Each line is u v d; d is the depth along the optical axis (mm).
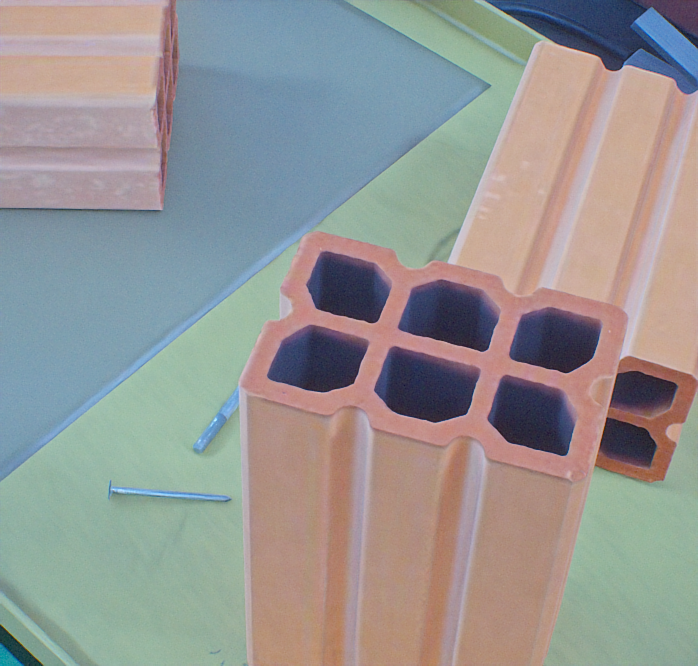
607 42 1228
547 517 625
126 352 897
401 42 1063
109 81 904
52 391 879
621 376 833
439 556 673
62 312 913
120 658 780
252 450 650
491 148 1004
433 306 675
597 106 910
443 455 618
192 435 864
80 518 829
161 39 931
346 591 717
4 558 813
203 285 928
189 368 892
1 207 956
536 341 671
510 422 654
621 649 791
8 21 936
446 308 676
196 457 855
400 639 718
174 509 835
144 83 904
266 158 992
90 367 890
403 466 629
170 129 997
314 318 649
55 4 957
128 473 848
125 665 778
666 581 816
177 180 979
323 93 1030
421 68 1048
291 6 1083
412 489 637
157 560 816
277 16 1076
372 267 671
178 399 878
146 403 876
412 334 683
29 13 940
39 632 759
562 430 643
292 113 1017
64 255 940
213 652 783
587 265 825
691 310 811
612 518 839
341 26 1071
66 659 751
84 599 800
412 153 999
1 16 938
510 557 651
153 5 959
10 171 934
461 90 1036
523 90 903
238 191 974
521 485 616
